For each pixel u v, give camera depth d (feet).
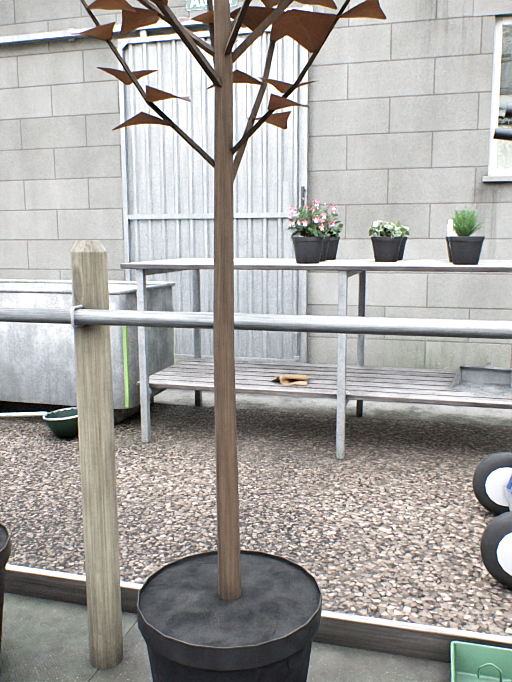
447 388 8.697
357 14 2.691
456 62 12.550
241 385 8.921
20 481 7.689
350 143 13.290
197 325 3.509
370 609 5.021
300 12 2.556
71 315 3.672
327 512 6.797
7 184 15.478
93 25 14.339
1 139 15.343
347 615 4.356
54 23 14.570
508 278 12.886
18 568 4.990
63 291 9.523
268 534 6.299
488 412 10.612
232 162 3.066
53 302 9.618
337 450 8.409
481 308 13.103
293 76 13.260
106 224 14.965
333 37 13.070
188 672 3.045
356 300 13.733
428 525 6.479
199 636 3.066
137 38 13.915
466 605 5.067
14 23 14.821
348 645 4.340
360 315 10.144
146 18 3.149
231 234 3.088
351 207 13.475
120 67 14.109
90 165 14.851
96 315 3.655
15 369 9.962
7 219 15.618
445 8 12.459
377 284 13.570
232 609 3.278
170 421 10.180
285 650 3.040
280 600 3.360
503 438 9.255
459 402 8.030
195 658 2.976
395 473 7.908
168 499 7.150
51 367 9.791
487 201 12.777
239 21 2.805
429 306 13.362
